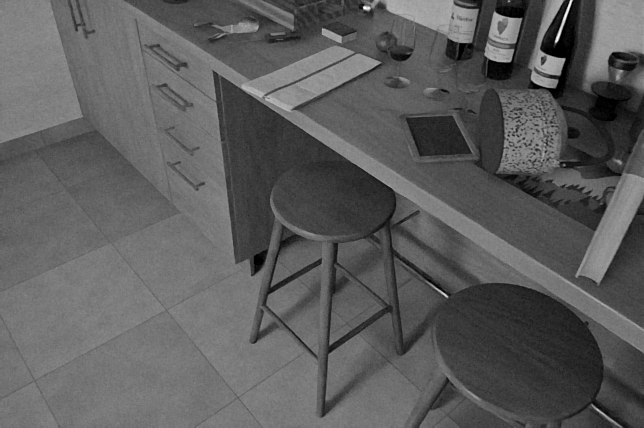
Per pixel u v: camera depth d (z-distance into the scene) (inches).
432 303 78.81
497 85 52.09
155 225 89.57
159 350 71.15
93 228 88.51
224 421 63.99
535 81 49.94
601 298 31.81
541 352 41.91
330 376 69.02
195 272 81.86
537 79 49.67
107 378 67.77
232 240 74.66
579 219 37.21
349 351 71.98
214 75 59.07
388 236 58.33
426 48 58.13
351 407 65.89
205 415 64.48
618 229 30.12
